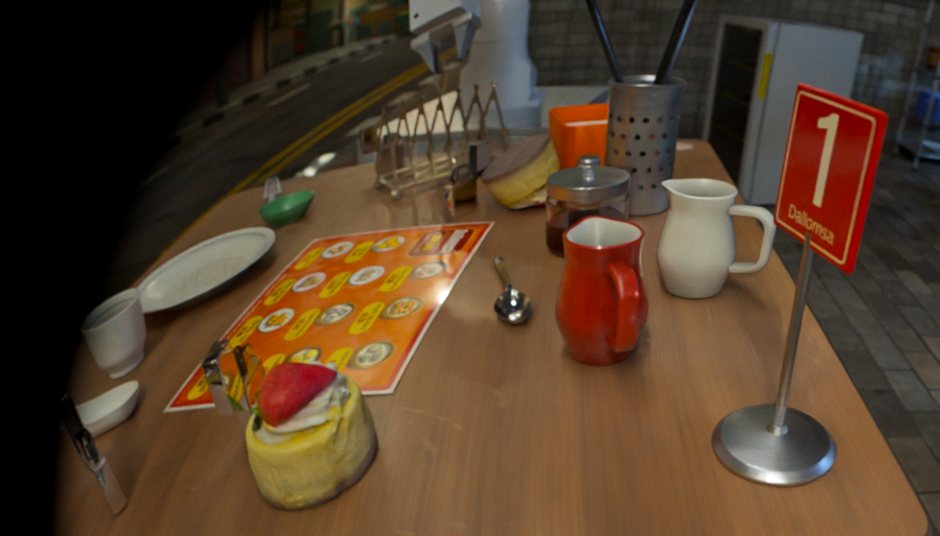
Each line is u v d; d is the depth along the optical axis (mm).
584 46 2970
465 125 601
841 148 256
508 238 531
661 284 499
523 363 397
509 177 530
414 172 575
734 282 520
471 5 482
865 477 375
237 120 4417
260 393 245
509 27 877
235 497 273
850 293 2272
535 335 422
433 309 428
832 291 2257
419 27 465
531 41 2832
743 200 673
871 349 2012
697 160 771
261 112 4588
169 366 336
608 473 341
